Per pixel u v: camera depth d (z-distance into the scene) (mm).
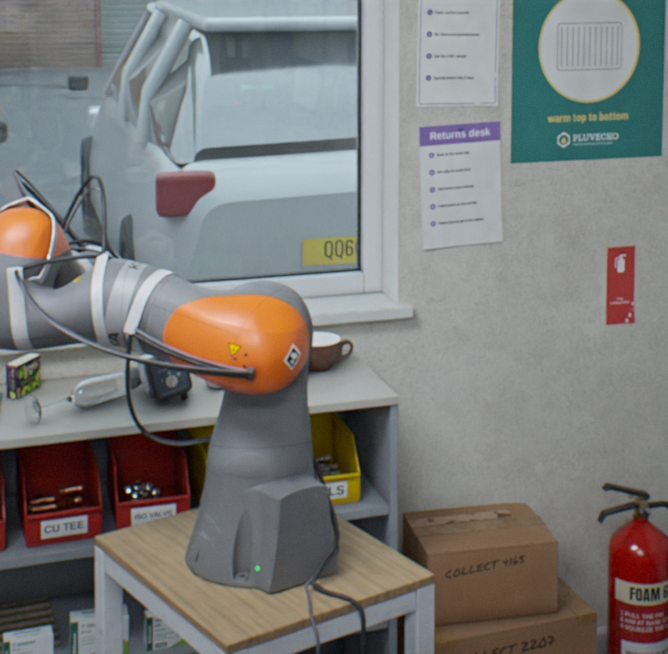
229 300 2222
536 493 3615
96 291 2258
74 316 2258
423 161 3418
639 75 3587
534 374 3579
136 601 3201
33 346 2285
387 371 3447
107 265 2297
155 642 2988
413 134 3406
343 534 2416
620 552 3526
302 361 2242
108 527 2981
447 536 3300
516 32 3465
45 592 3217
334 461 3304
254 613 2140
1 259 2272
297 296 2304
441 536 3300
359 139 3514
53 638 3031
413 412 3481
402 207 3416
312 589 2216
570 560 3667
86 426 2872
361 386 3126
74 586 3238
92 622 2939
